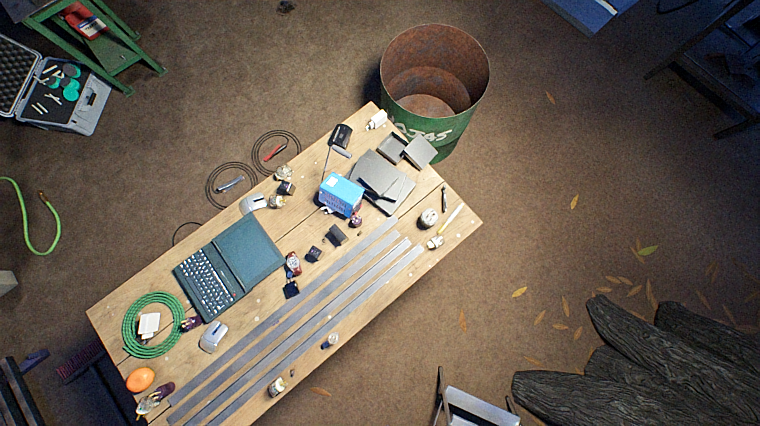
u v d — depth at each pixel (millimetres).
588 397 1385
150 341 911
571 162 1919
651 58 2091
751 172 1888
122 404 1627
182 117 2031
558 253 1786
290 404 1617
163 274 958
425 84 1920
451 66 1692
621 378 1436
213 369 886
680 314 1589
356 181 952
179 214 1872
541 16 2186
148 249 1824
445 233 977
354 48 2142
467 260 1783
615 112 1998
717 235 1799
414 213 994
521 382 1583
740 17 1872
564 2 2151
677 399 1209
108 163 1959
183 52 2153
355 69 2101
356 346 1680
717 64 1796
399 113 1417
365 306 927
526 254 1787
